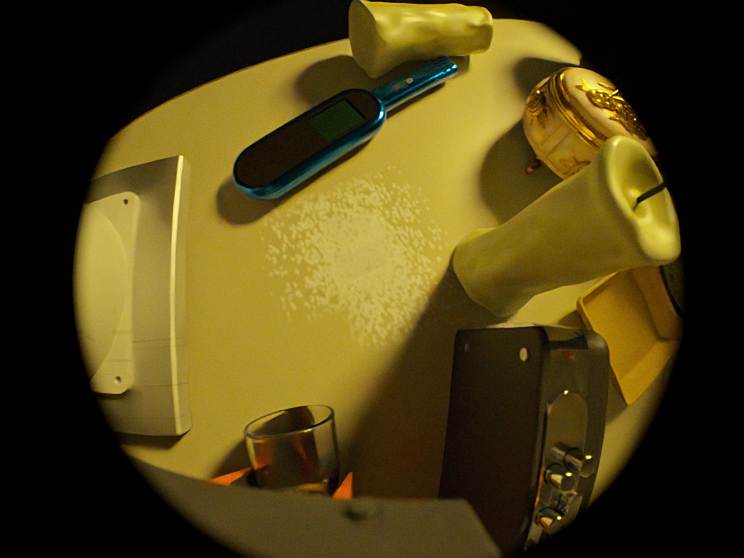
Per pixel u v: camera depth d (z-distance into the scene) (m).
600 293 0.179
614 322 0.176
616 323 0.176
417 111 0.203
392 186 0.188
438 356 0.168
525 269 0.119
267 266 0.171
